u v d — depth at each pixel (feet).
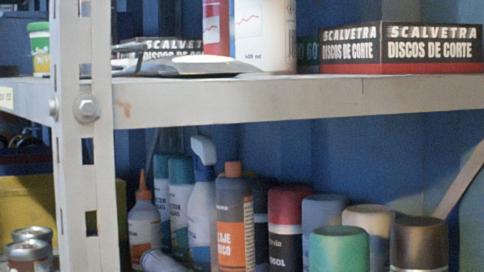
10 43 4.717
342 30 2.509
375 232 2.841
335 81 1.999
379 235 2.846
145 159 6.211
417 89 2.150
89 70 3.196
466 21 2.700
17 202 4.784
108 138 1.660
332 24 3.456
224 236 3.237
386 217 2.860
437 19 3.017
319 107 1.975
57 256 4.761
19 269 3.874
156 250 4.310
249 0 2.486
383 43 2.314
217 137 4.685
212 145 4.206
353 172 3.357
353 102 2.032
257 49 2.486
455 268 2.979
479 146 2.633
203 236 4.170
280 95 1.911
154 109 1.730
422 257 2.584
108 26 1.650
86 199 1.635
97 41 1.638
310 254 2.515
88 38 1.626
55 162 1.682
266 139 4.058
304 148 3.904
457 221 2.961
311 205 3.116
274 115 1.903
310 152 3.900
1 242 4.728
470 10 2.679
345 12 3.361
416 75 2.170
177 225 4.563
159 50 3.205
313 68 2.952
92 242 1.645
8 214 4.752
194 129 4.874
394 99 2.107
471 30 2.485
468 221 2.731
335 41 2.549
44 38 3.703
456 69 2.459
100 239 1.655
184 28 5.348
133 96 1.701
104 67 1.649
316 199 3.155
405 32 2.352
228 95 1.832
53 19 1.645
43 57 3.719
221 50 3.055
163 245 4.793
